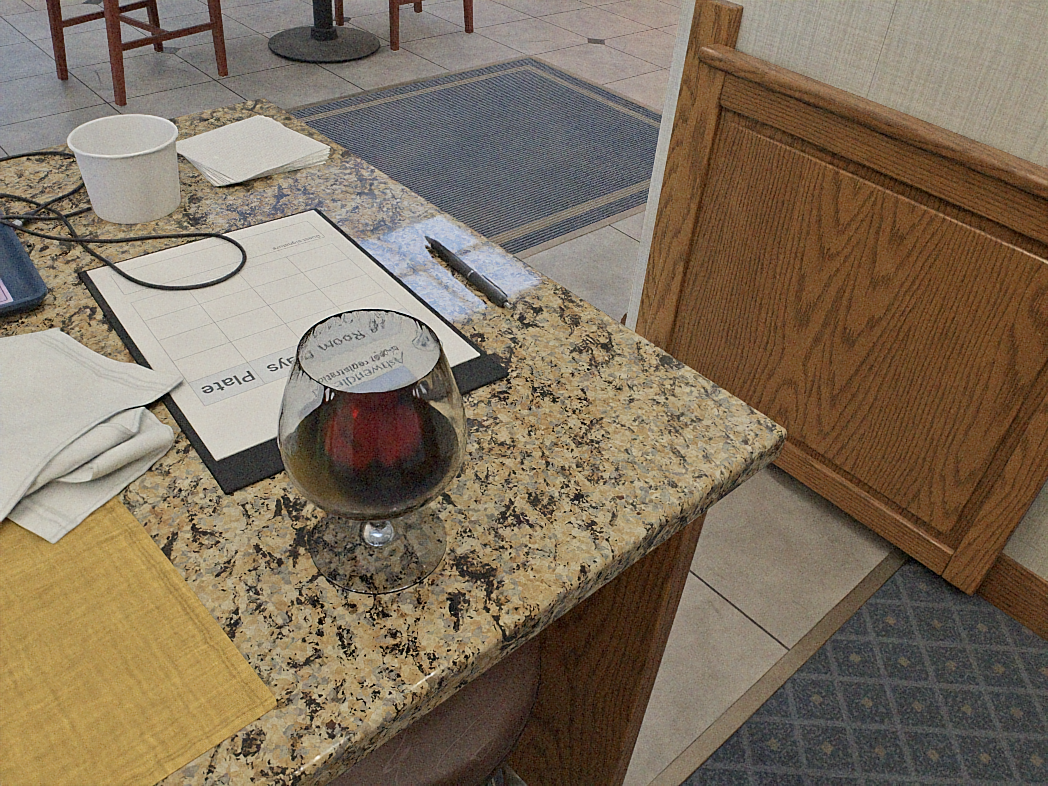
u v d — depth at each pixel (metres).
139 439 0.558
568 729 1.027
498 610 0.501
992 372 1.276
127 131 0.837
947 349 1.317
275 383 0.637
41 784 0.400
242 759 0.420
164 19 3.653
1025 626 1.465
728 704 1.314
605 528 0.556
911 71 1.270
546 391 0.660
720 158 1.500
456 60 3.475
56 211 0.803
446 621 0.492
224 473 0.564
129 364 0.639
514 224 2.439
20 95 2.926
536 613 0.505
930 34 1.228
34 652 0.454
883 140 1.262
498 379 0.665
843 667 1.379
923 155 1.225
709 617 1.438
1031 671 1.394
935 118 1.270
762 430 0.643
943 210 1.247
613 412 0.647
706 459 0.614
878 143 1.269
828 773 1.235
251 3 3.904
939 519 1.444
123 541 0.516
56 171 0.883
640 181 2.718
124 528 0.523
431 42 3.631
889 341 1.388
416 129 2.907
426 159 2.730
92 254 0.758
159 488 0.554
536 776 1.154
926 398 1.376
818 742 1.273
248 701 0.443
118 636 0.467
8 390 0.598
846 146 1.310
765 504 1.653
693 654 1.380
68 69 3.139
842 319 1.439
